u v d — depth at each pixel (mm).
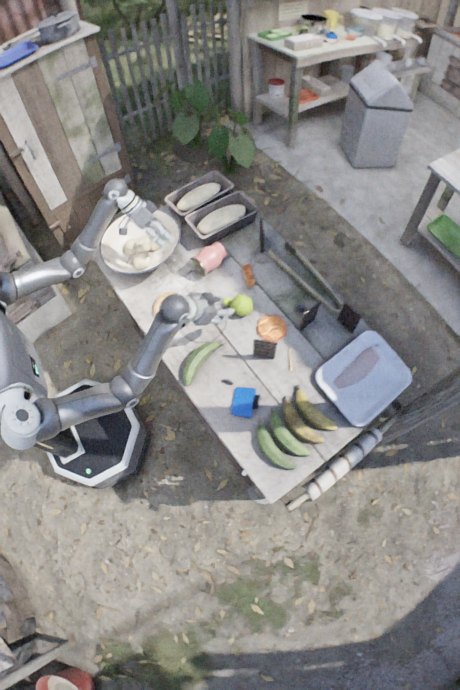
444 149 2857
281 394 1216
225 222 1398
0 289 1047
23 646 1417
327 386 1209
